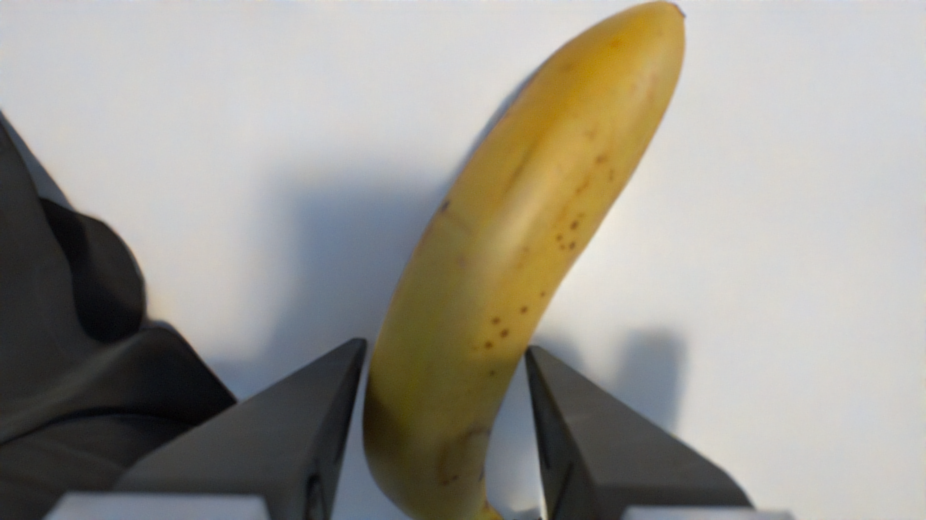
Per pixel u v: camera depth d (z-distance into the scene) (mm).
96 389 122
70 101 116
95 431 116
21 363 98
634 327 122
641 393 124
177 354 122
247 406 77
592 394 90
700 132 114
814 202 116
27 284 102
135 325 121
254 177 118
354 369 97
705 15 111
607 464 68
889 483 127
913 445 125
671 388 124
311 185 118
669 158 115
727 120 114
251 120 116
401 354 88
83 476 123
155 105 115
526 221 81
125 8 112
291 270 121
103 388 123
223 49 113
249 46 113
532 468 128
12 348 98
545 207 81
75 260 115
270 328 123
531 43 112
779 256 118
